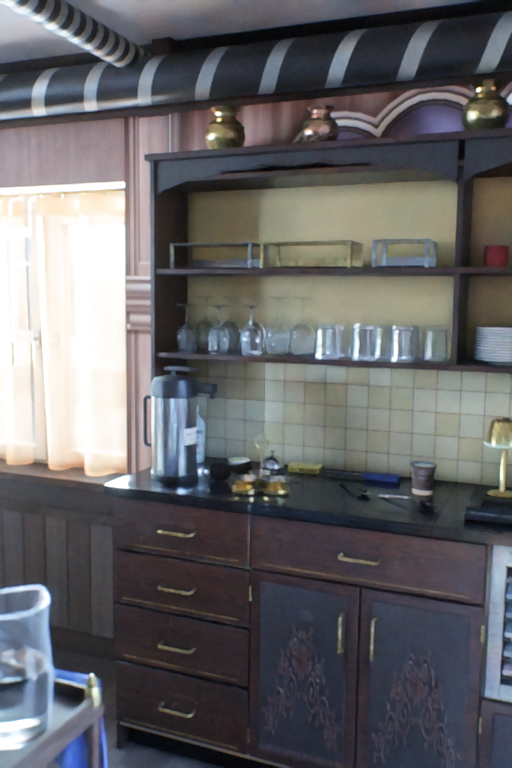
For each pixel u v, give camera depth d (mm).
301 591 2082
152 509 2248
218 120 2375
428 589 1945
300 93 2387
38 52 2519
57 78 2478
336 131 2275
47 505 3057
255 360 2350
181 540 2220
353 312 2443
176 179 2390
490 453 2320
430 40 2030
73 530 3019
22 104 2560
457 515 2005
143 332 2799
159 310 2489
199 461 2606
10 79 2555
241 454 2653
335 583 2049
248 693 2191
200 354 2423
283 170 2251
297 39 2192
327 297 2472
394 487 2299
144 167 2726
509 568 1961
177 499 2193
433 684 1963
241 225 2564
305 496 2181
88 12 2161
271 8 2115
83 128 2808
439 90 2302
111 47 2235
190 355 2437
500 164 2012
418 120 2336
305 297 2502
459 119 2288
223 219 2588
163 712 2309
